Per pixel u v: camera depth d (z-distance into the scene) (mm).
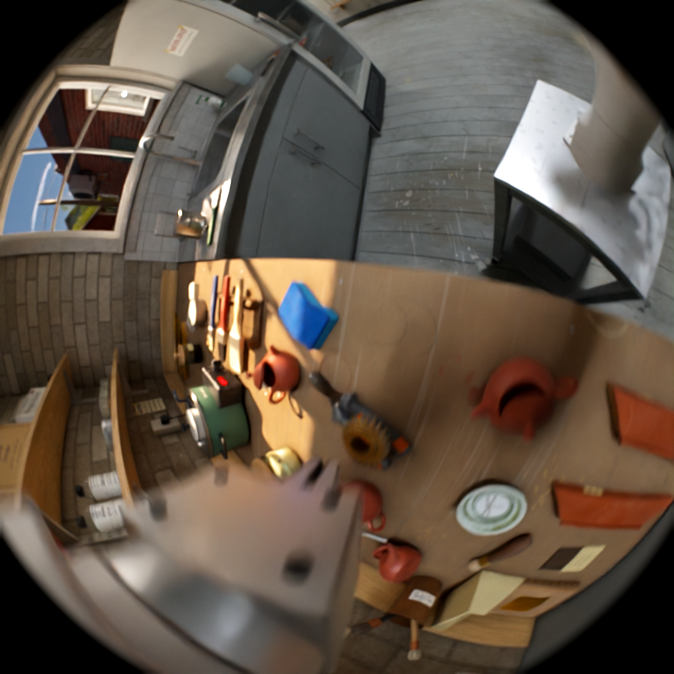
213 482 62
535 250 536
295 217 839
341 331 330
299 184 800
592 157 112
